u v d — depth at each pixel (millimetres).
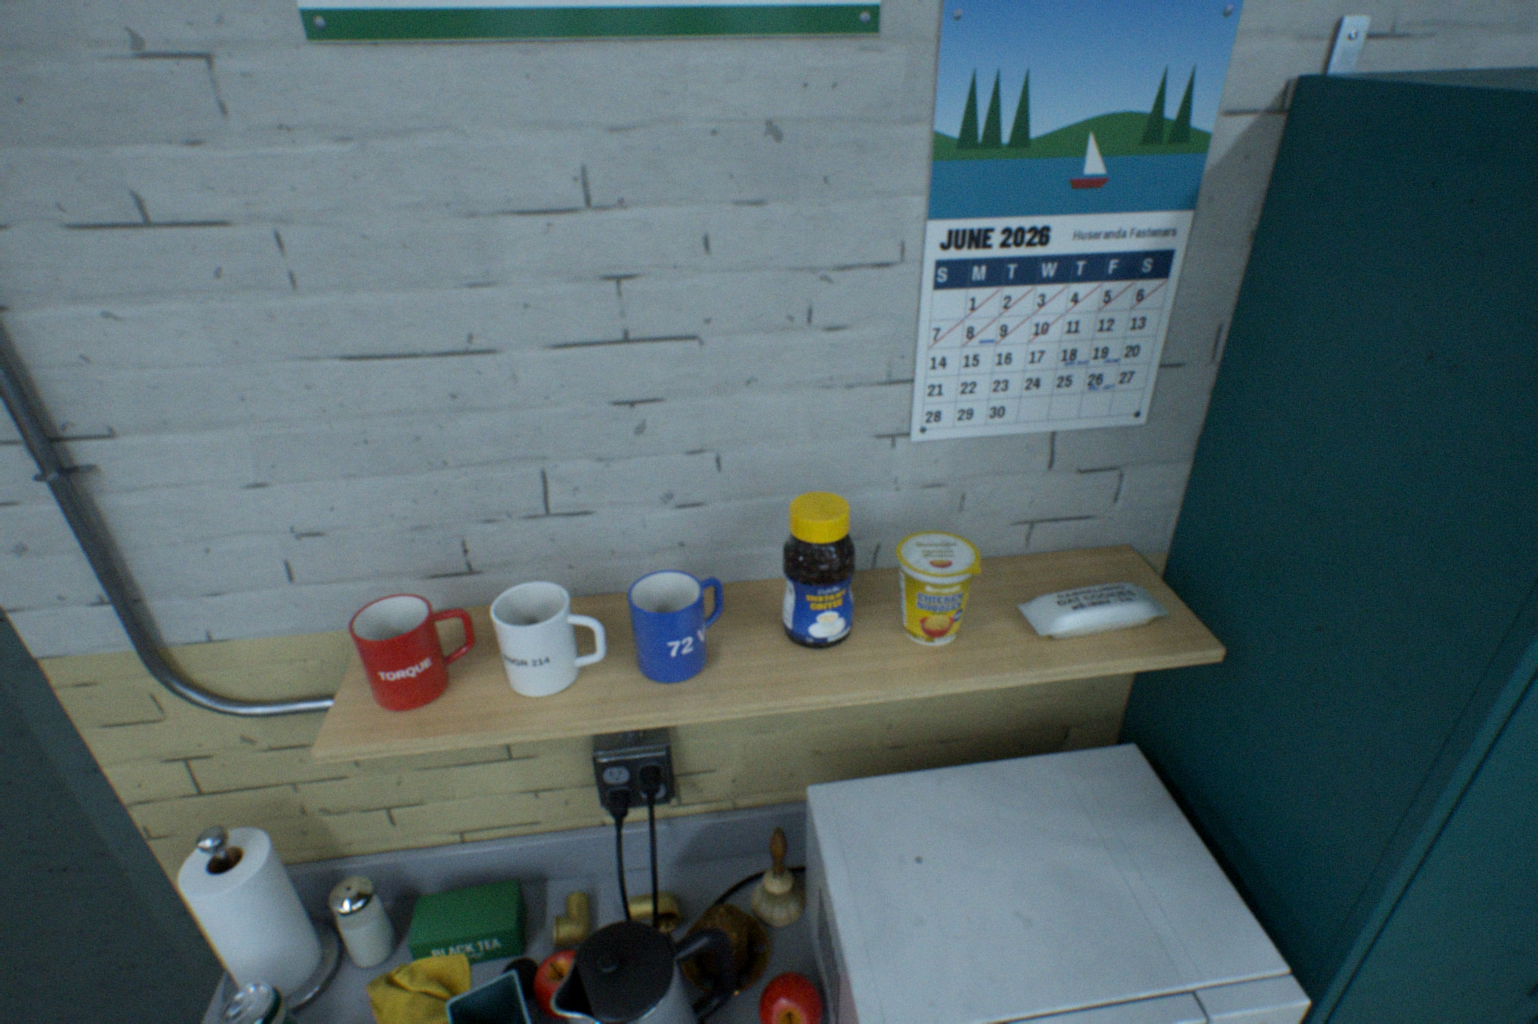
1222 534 1024
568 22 728
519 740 851
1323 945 911
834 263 876
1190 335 982
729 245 850
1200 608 1080
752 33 754
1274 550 935
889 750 1263
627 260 842
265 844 1047
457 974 1141
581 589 1033
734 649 947
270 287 804
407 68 731
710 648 949
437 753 1133
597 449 942
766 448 973
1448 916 859
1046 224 884
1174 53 817
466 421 902
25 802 1407
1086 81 817
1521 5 849
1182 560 1111
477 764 1154
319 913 1222
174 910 1209
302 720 1071
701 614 882
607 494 972
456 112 753
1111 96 828
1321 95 819
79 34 686
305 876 1184
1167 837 1008
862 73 788
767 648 949
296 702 1035
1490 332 672
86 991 1665
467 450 919
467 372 875
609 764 1113
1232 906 929
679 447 956
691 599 921
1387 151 751
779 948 1173
